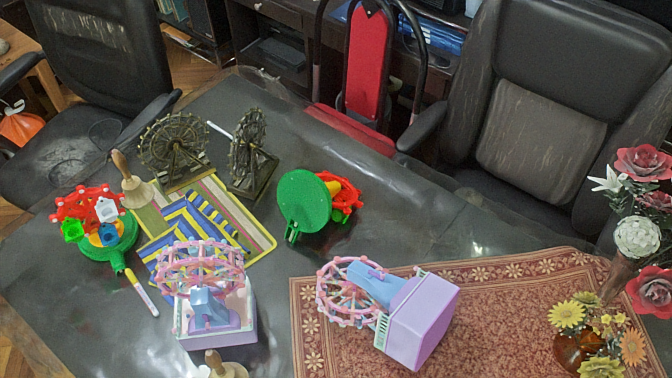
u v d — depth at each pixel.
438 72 1.622
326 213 1.070
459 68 1.425
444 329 0.992
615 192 0.865
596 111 1.227
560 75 1.234
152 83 1.607
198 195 1.241
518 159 1.496
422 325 0.878
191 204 1.200
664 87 1.116
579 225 1.470
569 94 1.246
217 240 1.148
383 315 0.899
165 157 1.229
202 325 0.943
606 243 1.234
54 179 1.670
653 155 0.777
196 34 2.578
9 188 1.662
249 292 0.993
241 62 2.335
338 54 2.158
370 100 1.731
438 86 1.662
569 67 1.209
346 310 0.959
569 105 1.266
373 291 0.963
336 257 1.068
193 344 0.991
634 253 0.794
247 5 2.038
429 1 1.569
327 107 1.857
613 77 1.157
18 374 1.752
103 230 1.123
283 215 1.144
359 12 1.552
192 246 0.921
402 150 1.446
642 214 1.623
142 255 1.149
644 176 0.788
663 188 1.515
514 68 1.301
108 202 1.073
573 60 1.195
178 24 2.636
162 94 1.604
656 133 1.179
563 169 1.423
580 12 1.146
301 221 1.118
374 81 1.672
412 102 2.285
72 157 1.727
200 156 1.308
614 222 1.270
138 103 1.729
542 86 1.279
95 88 1.769
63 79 1.806
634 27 1.099
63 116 1.859
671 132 1.391
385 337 0.921
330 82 2.217
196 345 0.997
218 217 1.198
